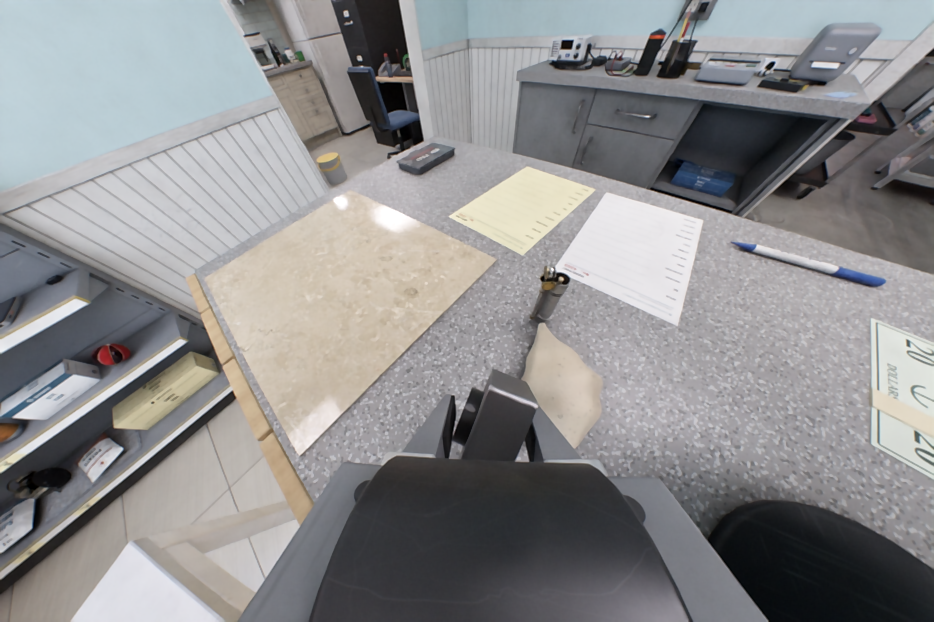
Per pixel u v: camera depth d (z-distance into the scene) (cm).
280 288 28.4
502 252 28.4
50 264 69.6
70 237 72.6
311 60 270.8
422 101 150.6
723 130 99.9
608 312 22.3
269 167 105.4
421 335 22.9
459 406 18.9
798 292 21.4
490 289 25.3
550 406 14.9
